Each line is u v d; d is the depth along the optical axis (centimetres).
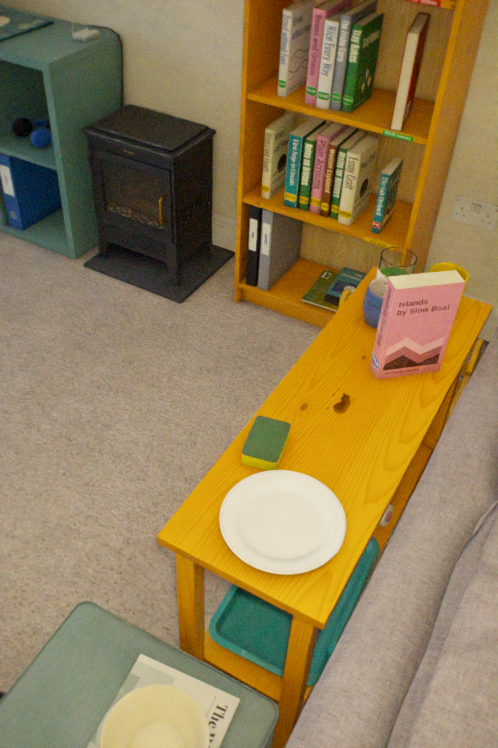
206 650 145.5
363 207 233.2
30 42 246.8
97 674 120.7
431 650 88.0
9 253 284.2
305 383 140.6
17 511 193.0
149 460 208.3
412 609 98.7
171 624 170.9
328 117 206.7
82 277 274.3
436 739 77.9
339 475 123.7
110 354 242.0
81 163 264.9
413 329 135.5
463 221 235.6
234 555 110.9
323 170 221.9
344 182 219.4
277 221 242.4
